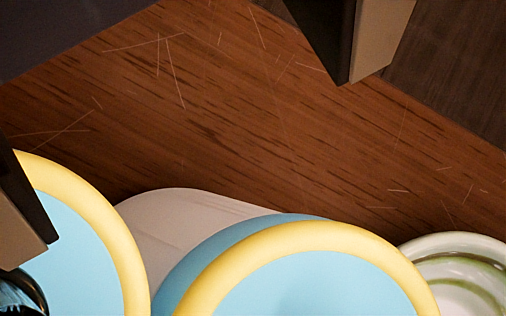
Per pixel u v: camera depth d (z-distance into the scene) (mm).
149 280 346
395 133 470
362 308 332
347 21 161
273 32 449
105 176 430
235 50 444
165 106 436
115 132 430
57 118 423
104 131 429
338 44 169
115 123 430
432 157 476
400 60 1304
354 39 169
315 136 458
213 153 444
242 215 354
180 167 440
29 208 161
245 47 445
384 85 467
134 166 434
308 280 326
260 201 452
